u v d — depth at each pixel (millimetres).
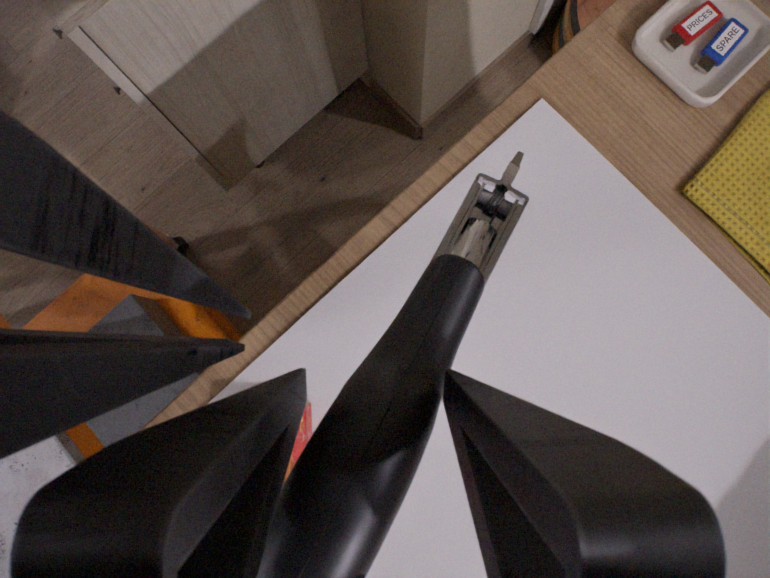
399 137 1402
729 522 383
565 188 421
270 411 110
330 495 119
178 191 1395
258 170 1398
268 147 1255
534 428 97
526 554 103
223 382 409
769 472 387
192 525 74
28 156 79
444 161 430
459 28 1048
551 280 411
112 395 95
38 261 1378
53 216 83
